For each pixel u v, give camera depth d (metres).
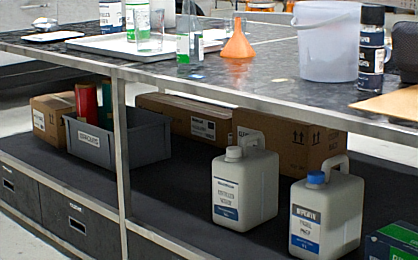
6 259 2.482
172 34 2.649
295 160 2.400
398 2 8.170
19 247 2.586
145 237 2.025
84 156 2.666
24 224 2.808
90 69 2.059
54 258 2.494
